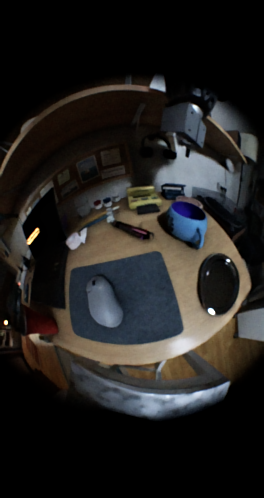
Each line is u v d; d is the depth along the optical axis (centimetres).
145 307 13.1
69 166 19.0
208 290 12.3
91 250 22.9
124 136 14.6
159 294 14.2
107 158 24.3
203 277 13.5
